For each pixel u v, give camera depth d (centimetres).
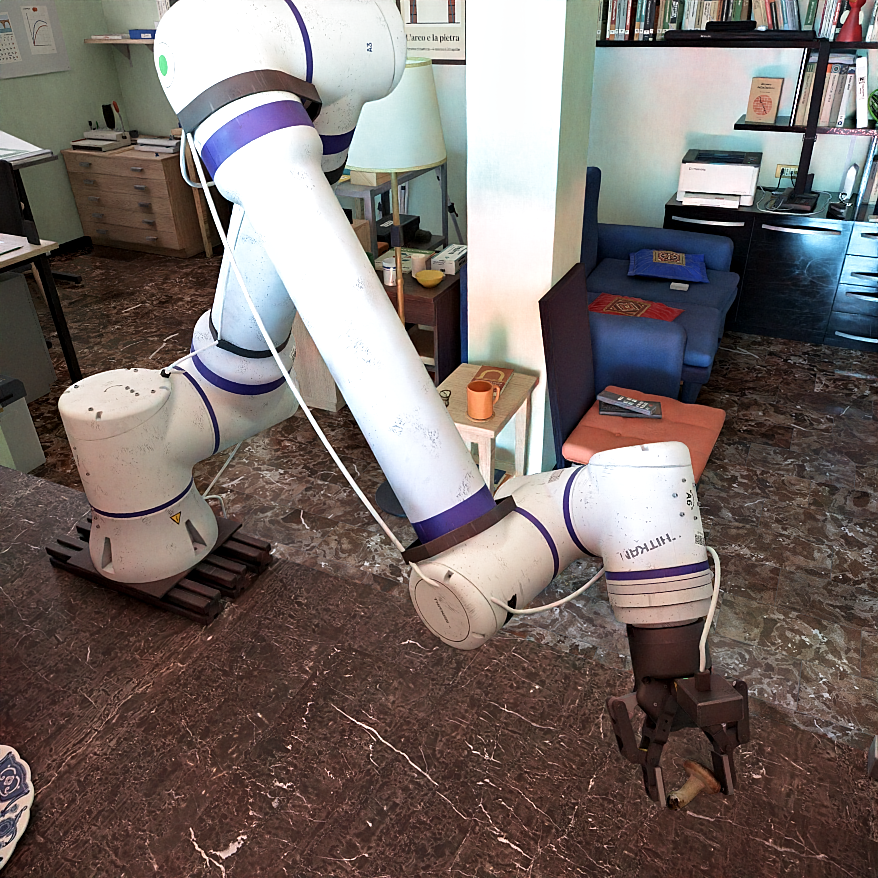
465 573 71.0
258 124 69.0
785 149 417.2
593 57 238.1
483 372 261.3
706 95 421.9
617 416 267.7
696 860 83.3
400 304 256.5
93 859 85.3
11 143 484.6
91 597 121.9
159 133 605.8
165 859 85.0
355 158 221.4
